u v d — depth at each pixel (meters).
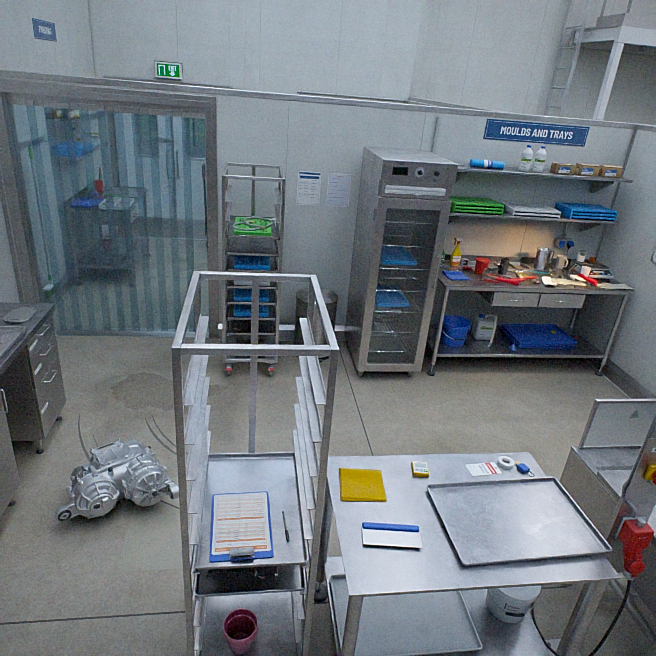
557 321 5.627
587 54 8.387
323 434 1.634
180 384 1.490
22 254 4.574
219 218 4.676
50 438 3.615
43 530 2.914
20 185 4.409
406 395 4.491
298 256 4.927
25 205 4.514
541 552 1.962
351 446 3.805
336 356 1.518
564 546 1.998
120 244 6.585
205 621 2.249
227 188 4.267
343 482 2.208
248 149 4.456
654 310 4.555
